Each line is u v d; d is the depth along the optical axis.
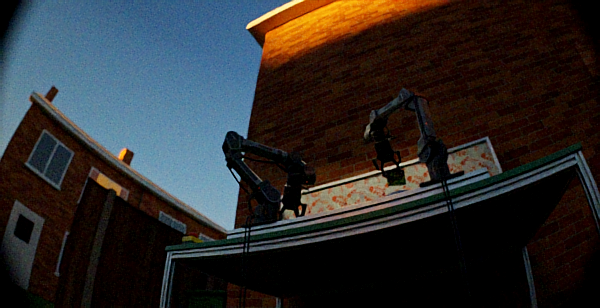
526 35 1.962
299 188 1.170
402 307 1.454
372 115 1.301
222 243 0.975
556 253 1.076
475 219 0.833
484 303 1.201
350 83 2.794
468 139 1.832
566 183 0.603
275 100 3.260
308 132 2.695
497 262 1.292
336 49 3.261
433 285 1.437
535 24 1.953
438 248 1.055
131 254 2.768
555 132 1.434
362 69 2.827
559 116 1.459
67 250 2.021
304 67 3.362
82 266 2.119
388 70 2.634
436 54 2.434
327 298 1.722
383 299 1.543
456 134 1.907
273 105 3.223
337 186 2.065
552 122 1.480
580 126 1.309
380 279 1.459
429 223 0.828
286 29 4.271
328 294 1.607
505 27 2.151
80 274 2.058
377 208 0.795
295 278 1.374
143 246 2.966
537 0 2.071
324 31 3.654
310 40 3.685
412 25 2.849
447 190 0.651
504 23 2.182
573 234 1.052
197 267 1.188
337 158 2.355
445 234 0.923
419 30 2.745
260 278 1.397
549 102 1.559
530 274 1.038
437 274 1.345
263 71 3.808
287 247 0.864
